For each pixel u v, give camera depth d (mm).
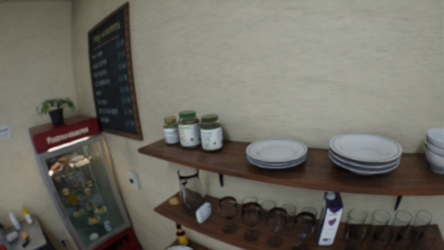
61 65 1571
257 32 667
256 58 693
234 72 753
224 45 748
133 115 1170
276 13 612
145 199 1375
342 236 553
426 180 299
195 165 635
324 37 550
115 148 1441
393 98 465
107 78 1272
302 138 667
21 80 1207
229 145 771
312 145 652
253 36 678
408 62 411
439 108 367
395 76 448
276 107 696
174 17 846
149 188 1292
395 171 387
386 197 518
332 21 521
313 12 546
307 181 453
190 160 662
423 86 394
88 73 1476
